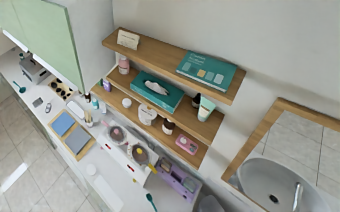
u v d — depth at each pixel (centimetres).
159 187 115.8
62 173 207.3
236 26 59.8
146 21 86.1
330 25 44.8
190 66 68.1
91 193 156.5
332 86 49.8
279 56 55.2
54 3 82.1
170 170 118.0
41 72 203.8
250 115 70.8
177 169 115.1
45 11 90.7
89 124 152.0
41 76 205.8
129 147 127.6
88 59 98.6
